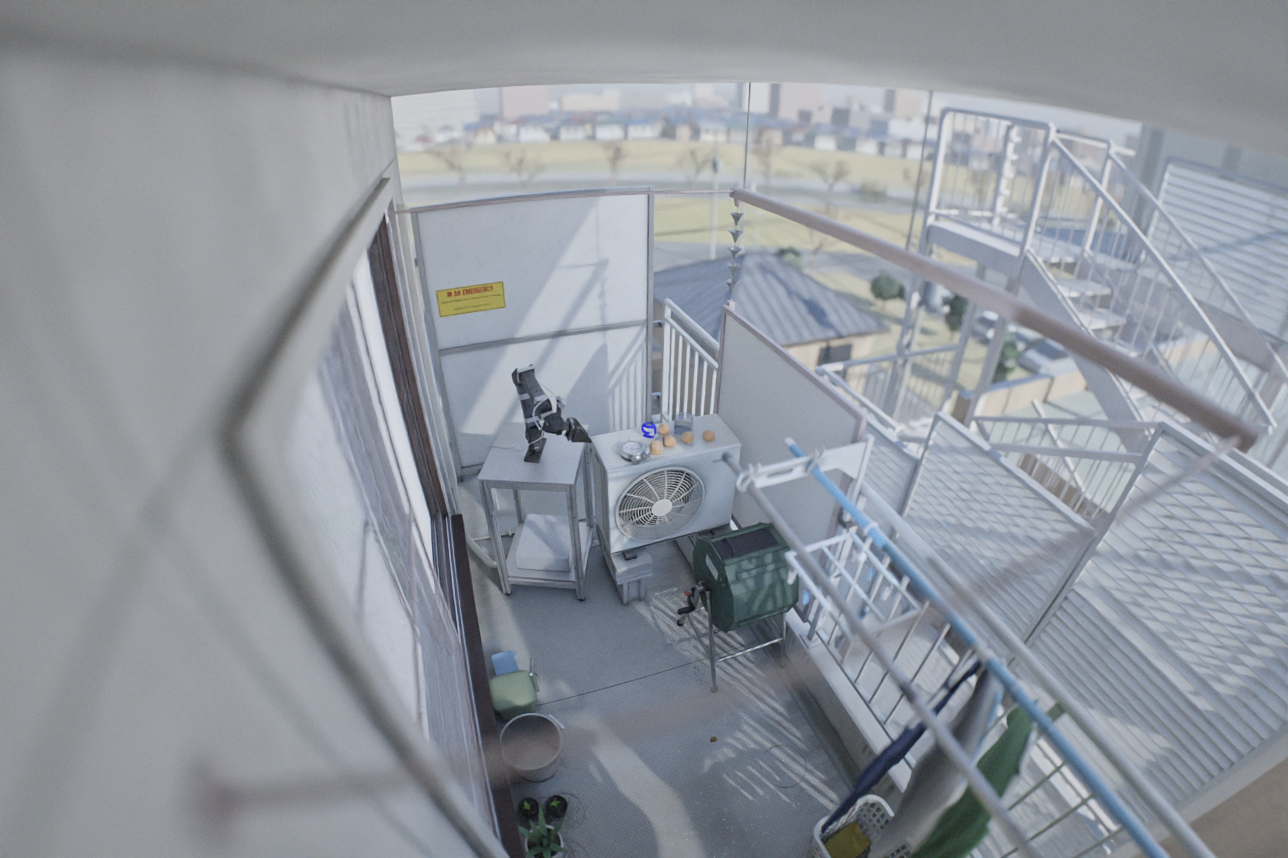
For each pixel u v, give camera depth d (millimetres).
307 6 289
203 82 424
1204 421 765
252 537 471
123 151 295
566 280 3276
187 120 396
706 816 1906
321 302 764
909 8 329
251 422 456
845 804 1308
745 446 2724
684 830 1858
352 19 364
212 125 453
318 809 430
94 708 201
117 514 267
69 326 238
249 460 453
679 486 2745
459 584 2424
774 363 2322
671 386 3694
